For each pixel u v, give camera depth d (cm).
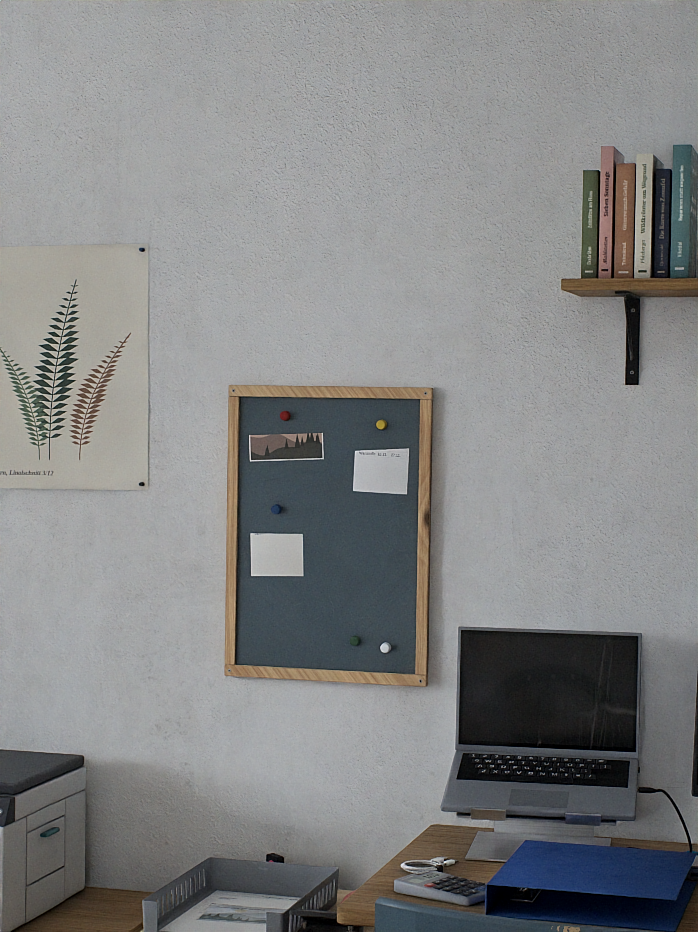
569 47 358.6
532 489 362.4
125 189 382.9
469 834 356.1
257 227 375.7
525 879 301.8
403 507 368.0
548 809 332.1
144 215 382.0
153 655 383.6
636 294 349.6
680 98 353.4
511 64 361.6
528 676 353.7
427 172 366.4
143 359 382.5
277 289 374.9
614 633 351.3
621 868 310.1
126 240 383.1
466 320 365.0
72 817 375.7
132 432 383.5
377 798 371.9
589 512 359.6
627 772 344.8
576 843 347.9
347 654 371.7
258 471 375.7
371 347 370.1
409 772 370.1
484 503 364.9
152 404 382.4
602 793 337.2
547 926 245.0
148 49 380.9
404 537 368.1
